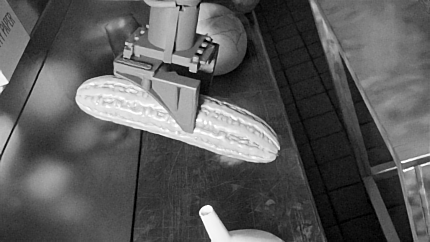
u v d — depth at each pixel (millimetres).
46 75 713
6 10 656
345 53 960
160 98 614
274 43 3043
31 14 789
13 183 549
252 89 1017
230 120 635
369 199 1726
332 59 1506
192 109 604
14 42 646
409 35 930
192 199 826
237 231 649
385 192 1867
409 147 716
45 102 683
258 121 646
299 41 2952
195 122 635
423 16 963
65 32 832
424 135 723
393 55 900
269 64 1071
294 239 689
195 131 637
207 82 675
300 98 2511
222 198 802
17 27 670
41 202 590
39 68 699
